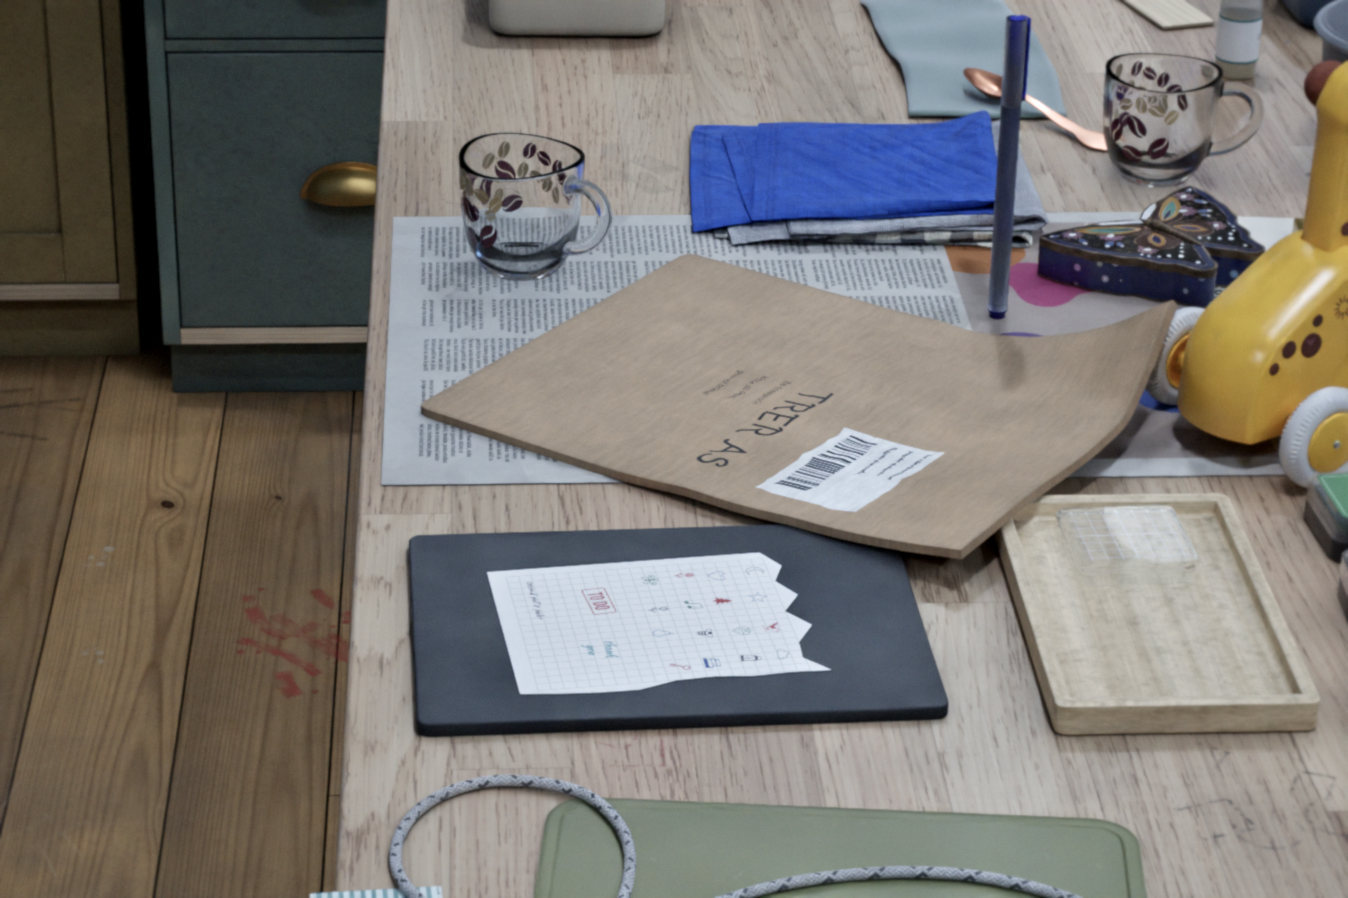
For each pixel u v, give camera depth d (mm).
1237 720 1235
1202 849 1168
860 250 1644
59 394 3506
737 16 1959
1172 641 1288
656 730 1233
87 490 3309
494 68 1872
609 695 1244
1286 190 1727
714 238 1654
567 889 1135
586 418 1458
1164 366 1471
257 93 3337
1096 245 1602
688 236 1656
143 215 3611
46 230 3499
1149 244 1604
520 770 1207
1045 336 1523
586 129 1789
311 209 3397
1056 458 1403
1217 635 1293
